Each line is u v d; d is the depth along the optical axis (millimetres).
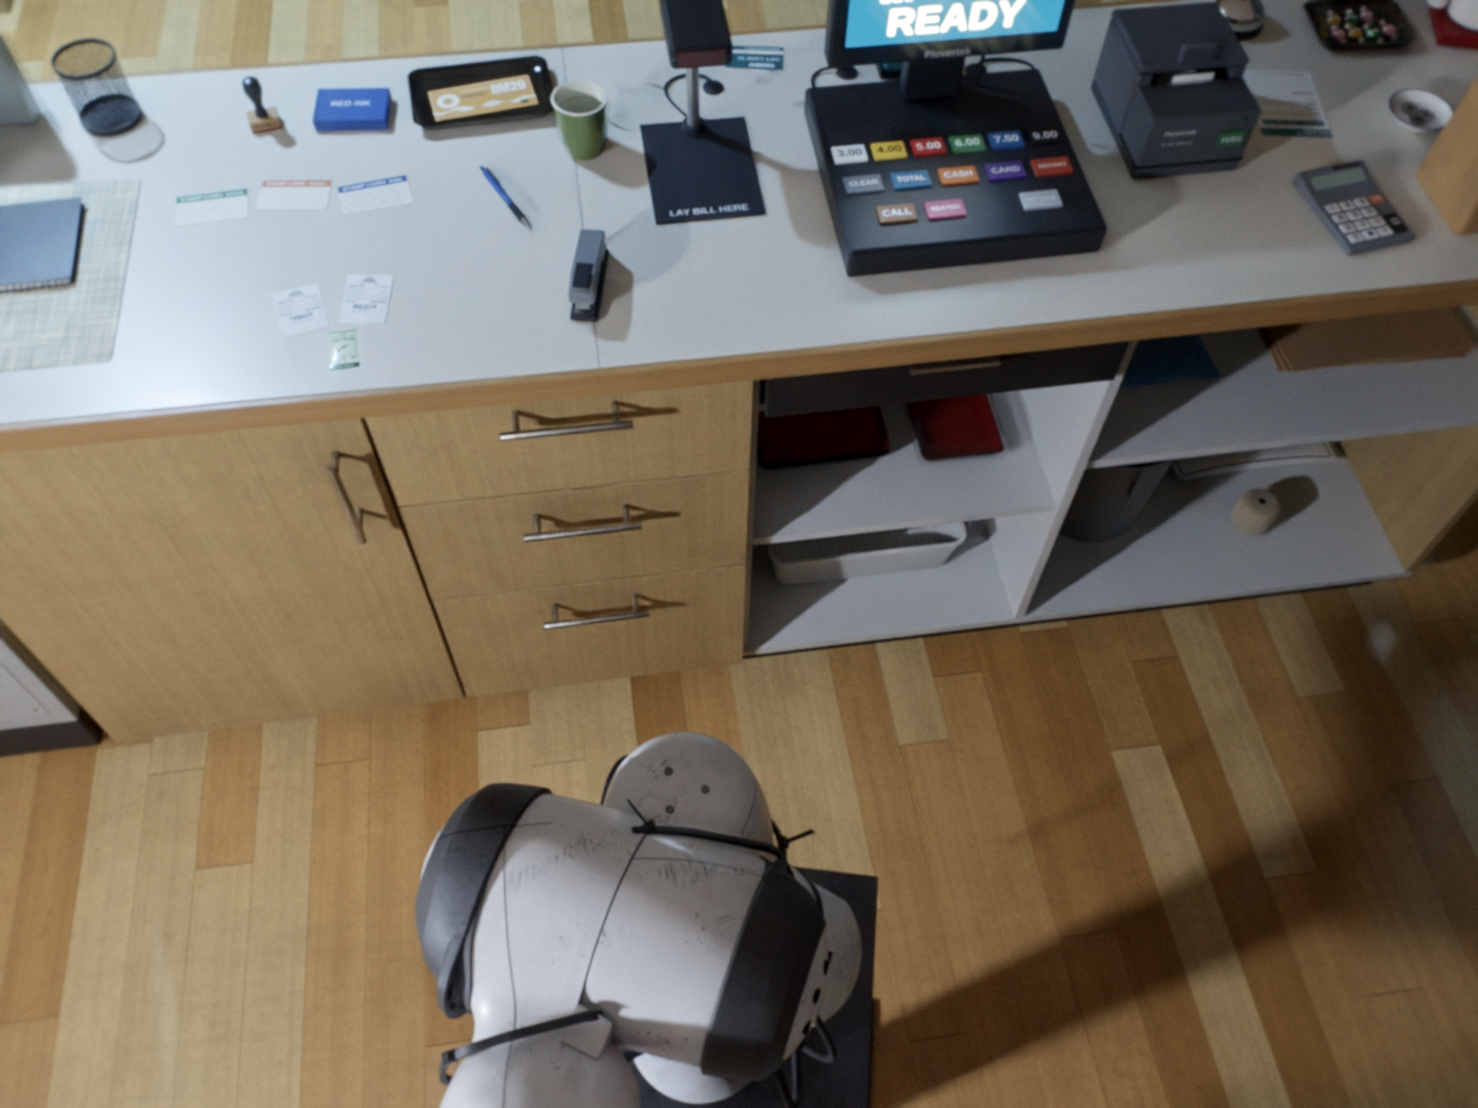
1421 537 2344
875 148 1695
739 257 1647
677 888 623
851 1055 1243
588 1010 613
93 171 1709
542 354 1548
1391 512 2426
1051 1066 2007
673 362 1545
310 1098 1961
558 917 617
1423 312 2126
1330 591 2505
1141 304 1613
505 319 1578
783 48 1885
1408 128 1797
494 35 3430
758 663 2390
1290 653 2427
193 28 3418
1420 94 1828
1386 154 1780
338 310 1580
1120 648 2425
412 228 1663
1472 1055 2029
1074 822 2230
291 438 1593
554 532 1781
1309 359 2063
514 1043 604
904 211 1629
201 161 1724
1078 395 1897
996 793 2256
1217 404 2023
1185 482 2512
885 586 2364
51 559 1726
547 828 643
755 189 1713
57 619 1845
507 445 1665
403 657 2080
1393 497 2414
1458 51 1913
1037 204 1640
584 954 612
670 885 624
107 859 2162
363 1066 1989
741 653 2245
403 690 2172
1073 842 2210
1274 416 2011
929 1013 2047
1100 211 1706
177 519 1694
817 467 2077
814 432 2100
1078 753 2302
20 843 2174
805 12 3515
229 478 1640
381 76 1832
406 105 1798
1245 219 1702
